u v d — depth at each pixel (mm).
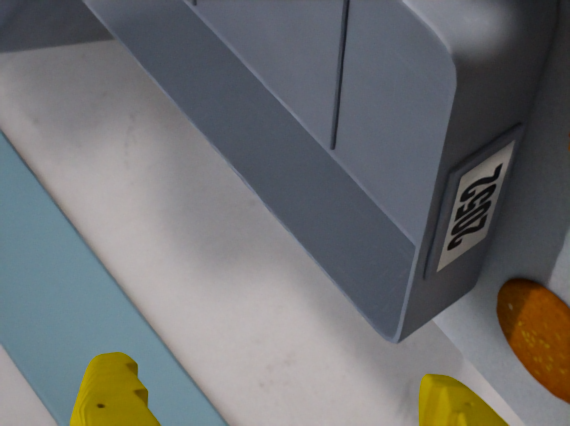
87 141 1543
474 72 308
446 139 327
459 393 211
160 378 1379
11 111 1560
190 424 1354
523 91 337
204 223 1494
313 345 1424
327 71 444
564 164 361
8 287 1424
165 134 1553
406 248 457
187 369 1403
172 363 1388
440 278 407
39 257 1444
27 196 1483
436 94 389
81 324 1406
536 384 453
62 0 1264
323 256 455
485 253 420
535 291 409
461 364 1420
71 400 1361
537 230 394
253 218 1501
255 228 1494
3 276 1430
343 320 1441
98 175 1520
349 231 460
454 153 337
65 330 1401
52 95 1575
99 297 1423
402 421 1384
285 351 1419
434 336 1436
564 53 332
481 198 370
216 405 1383
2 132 1529
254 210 1506
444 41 302
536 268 408
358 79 427
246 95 491
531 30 313
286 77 475
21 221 1466
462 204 363
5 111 1560
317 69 449
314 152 478
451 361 1421
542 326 416
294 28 447
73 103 1570
